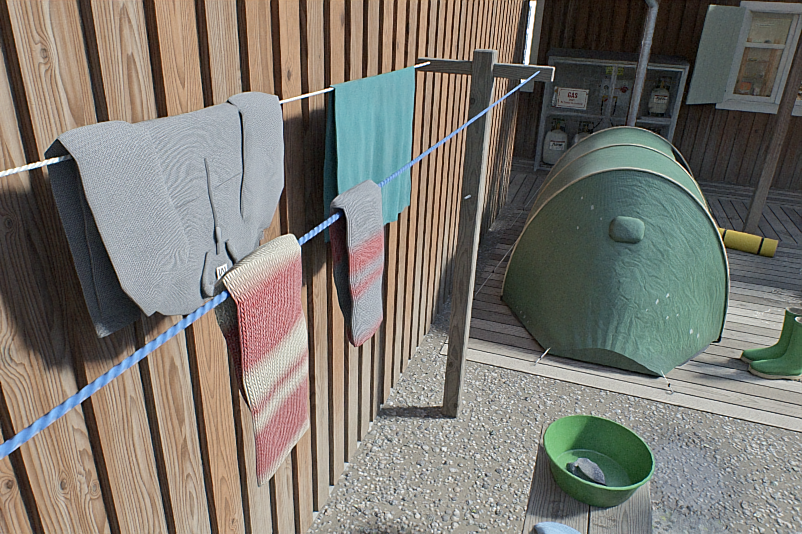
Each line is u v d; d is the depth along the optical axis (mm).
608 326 3262
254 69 1357
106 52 950
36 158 869
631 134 4505
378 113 1796
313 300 1894
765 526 2306
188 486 1390
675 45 6842
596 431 1974
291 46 1496
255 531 1776
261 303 454
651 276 3275
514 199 6142
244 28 1304
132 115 1027
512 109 5402
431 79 2736
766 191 5133
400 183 2115
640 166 3576
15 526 961
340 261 646
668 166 3817
